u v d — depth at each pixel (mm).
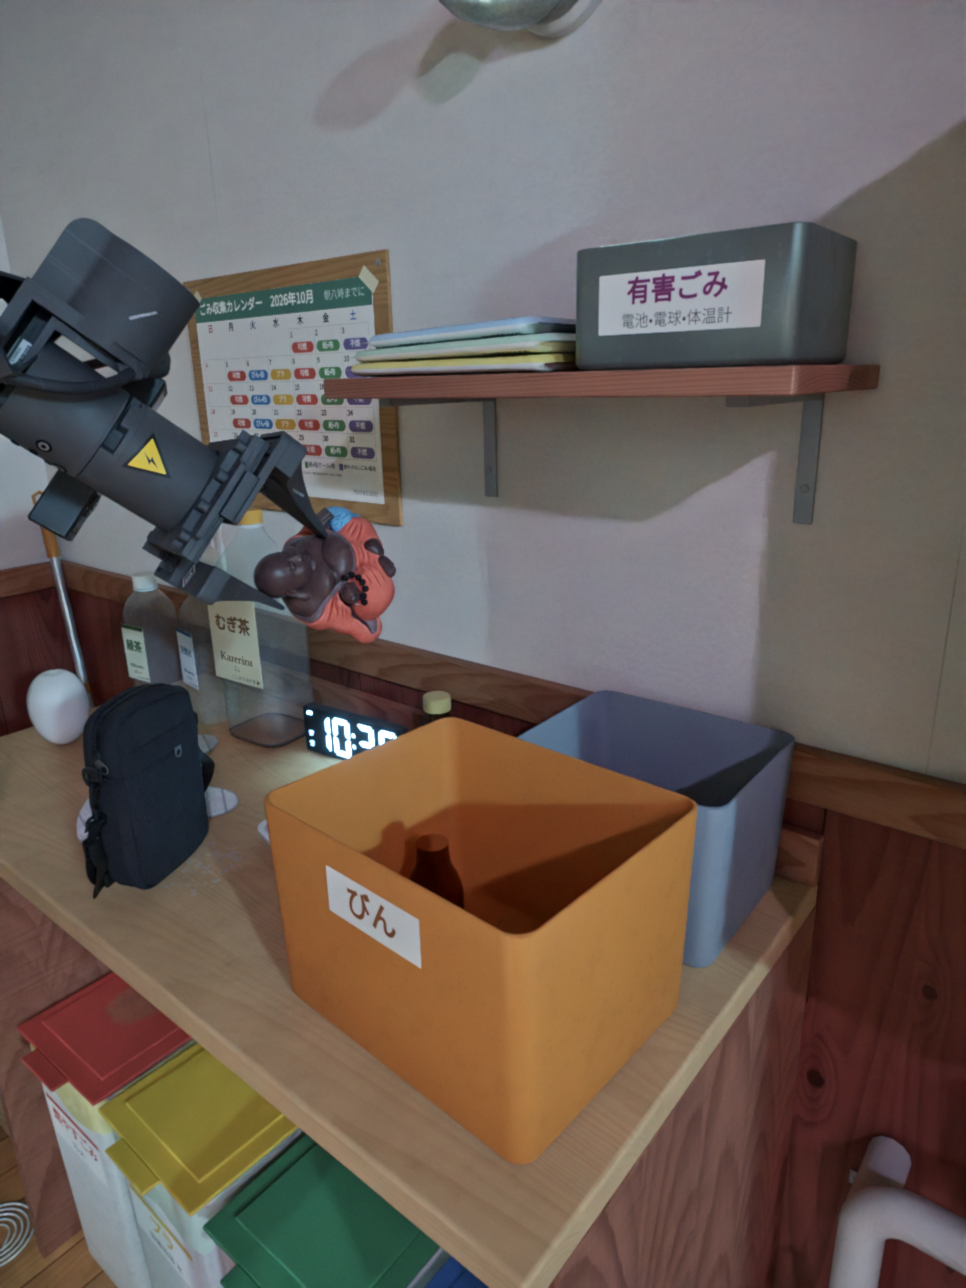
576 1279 483
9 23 1299
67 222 1334
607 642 865
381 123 887
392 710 1080
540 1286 446
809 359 554
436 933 485
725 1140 675
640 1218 550
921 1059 749
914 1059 753
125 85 1151
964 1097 732
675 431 760
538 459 864
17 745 1108
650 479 788
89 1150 1145
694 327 565
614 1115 532
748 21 640
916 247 606
